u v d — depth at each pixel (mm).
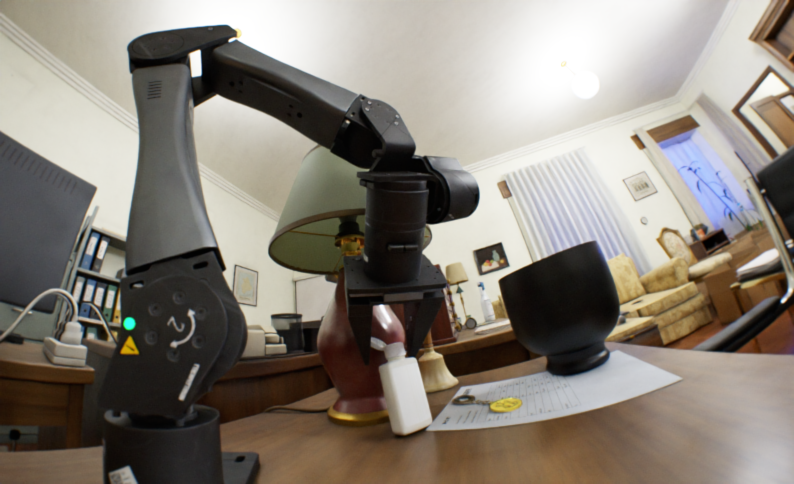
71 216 368
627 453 62
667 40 1855
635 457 56
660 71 2313
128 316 82
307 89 234
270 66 232
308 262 480
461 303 3042
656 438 59
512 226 3446
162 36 185
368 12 1892
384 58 2319
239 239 3670
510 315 287
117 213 1971
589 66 2392
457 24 2029
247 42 1949
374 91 2665
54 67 1383
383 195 214
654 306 1245
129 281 94
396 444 168
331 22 1934
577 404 139
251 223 4049
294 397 412
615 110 3095
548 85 2691
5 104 965
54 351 208
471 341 455
